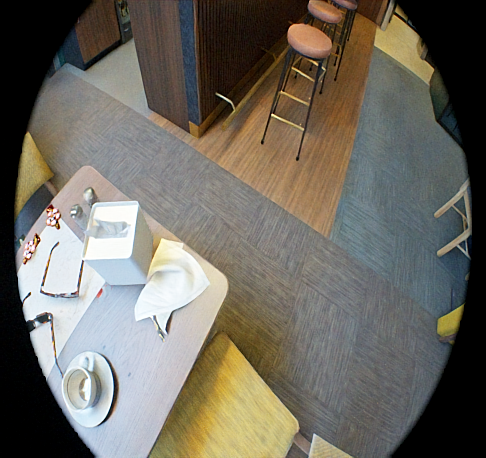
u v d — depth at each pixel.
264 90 2.346
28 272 0.555
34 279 0.551
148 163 1.725
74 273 0.583
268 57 2.680
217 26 1.418
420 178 2.095
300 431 1.082
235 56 1.843
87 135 1.789
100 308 0.556
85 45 2.014
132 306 0.572
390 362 1.280
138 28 1.444
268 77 2.475
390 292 1.494
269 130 2.065
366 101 2.570
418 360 1.294
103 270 0.506
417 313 1.443
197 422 0.686
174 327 0.564
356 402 1.166
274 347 1.259
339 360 1.263
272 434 0.697
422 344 1.345
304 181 1.840
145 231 0.584
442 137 2.592
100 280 0.587
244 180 1.766
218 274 0.640
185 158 1.791
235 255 1.477
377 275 1.541
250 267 1.454
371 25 4.135
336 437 1.079
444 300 1.512
